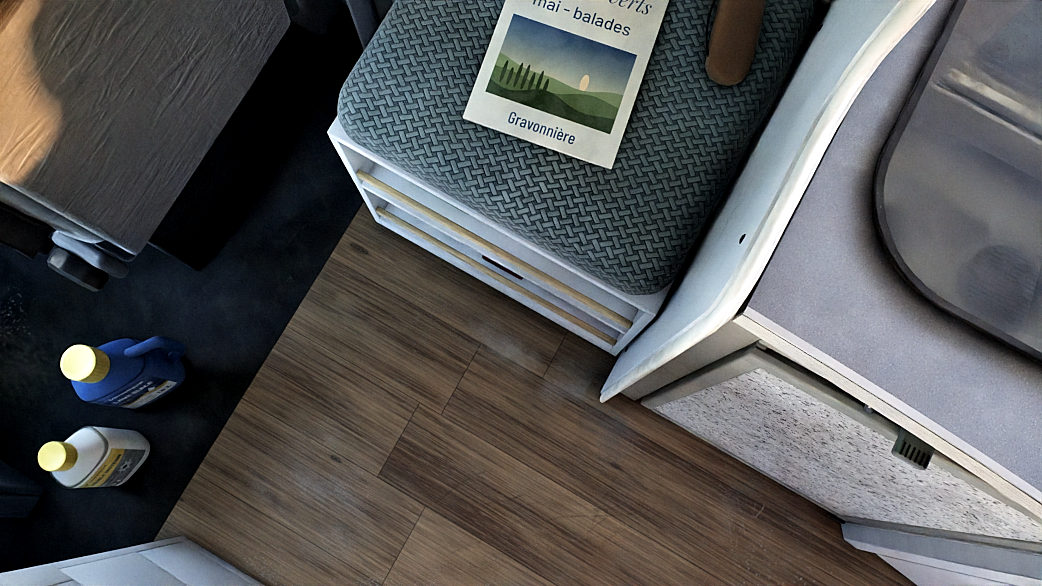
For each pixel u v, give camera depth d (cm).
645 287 113.5
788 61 119.9
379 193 143.9
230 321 164.5
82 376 133.8
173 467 159.2
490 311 165.2
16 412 160.9
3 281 165.7
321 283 166.0
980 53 76.6
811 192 75.2
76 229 110.3
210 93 119.9
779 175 76.4
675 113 115.7
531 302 161.0
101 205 107.8
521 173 113.8
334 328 164.4
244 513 157.7
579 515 158.0
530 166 114.0
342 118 117.7
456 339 164.1
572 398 162.1
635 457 160.1
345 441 160.2
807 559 156.8
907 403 71.7
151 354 148.1
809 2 119.8
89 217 106.6
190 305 165.0
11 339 163.5
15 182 88.3
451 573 155.9
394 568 156.0
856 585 156.0
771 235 70.7
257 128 159.1
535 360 163.4
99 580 114.9
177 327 164.2
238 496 158.2
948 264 72.9
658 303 119.0
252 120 155.8
